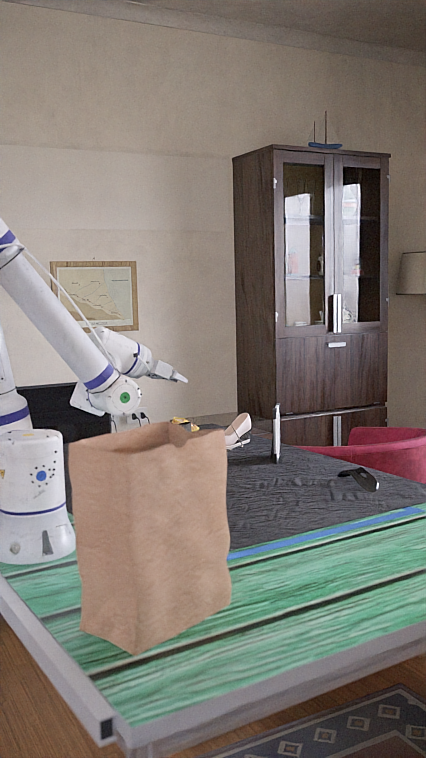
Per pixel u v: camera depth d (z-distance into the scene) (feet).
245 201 12.628
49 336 5.809
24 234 11.385
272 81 13.180
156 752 3.536
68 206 11.666
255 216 12.376
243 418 9.605
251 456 8.727
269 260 12.096
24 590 5.003
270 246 12.035
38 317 5.714
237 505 6.802
